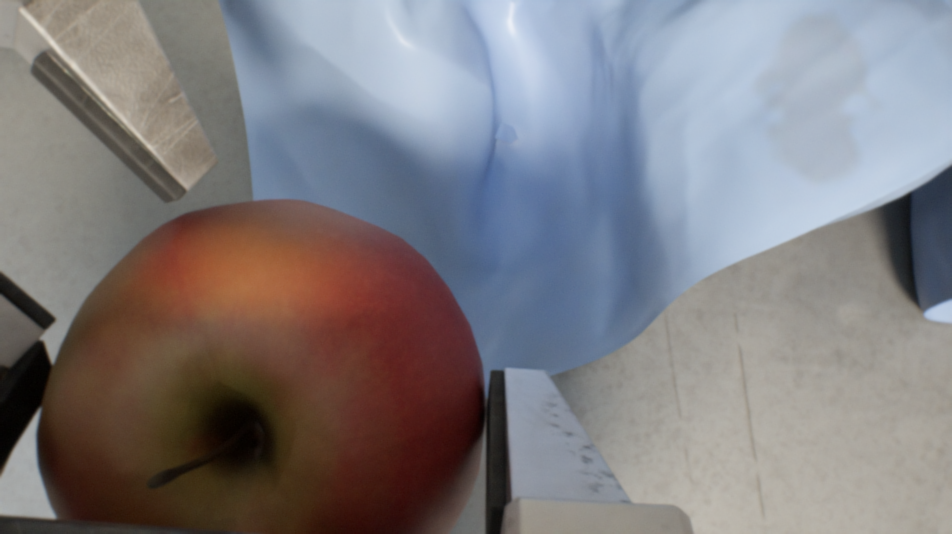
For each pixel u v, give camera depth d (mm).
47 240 186
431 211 160
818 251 192
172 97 102
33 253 185
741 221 107
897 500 179
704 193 112
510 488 90
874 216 195
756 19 108
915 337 188
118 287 98
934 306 172
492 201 169
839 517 177
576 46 150
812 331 187
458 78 146
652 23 121
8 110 193
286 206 109
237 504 94
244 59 168
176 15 201
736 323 187
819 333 187
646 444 180
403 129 150
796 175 103
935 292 171
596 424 180
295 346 91
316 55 153
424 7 140
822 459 180
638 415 181
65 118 193
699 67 114
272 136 173
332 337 92
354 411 92
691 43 114
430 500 98
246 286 92
